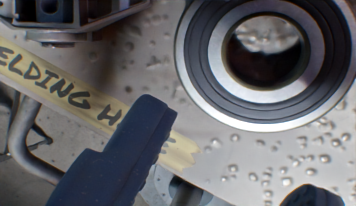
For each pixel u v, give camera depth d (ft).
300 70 0.503
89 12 0.535
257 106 0.525
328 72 0.499
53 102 0.641
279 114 0.523
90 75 0.620
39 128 4.039
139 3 0.525
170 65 0.594
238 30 0.564
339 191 0.601
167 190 3.567
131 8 0.510
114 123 0.632
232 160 0.617
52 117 3.980
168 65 0.595
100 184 0.247
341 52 0.489
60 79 0.628
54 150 4.077
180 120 0.614
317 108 0.510
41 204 4.286
